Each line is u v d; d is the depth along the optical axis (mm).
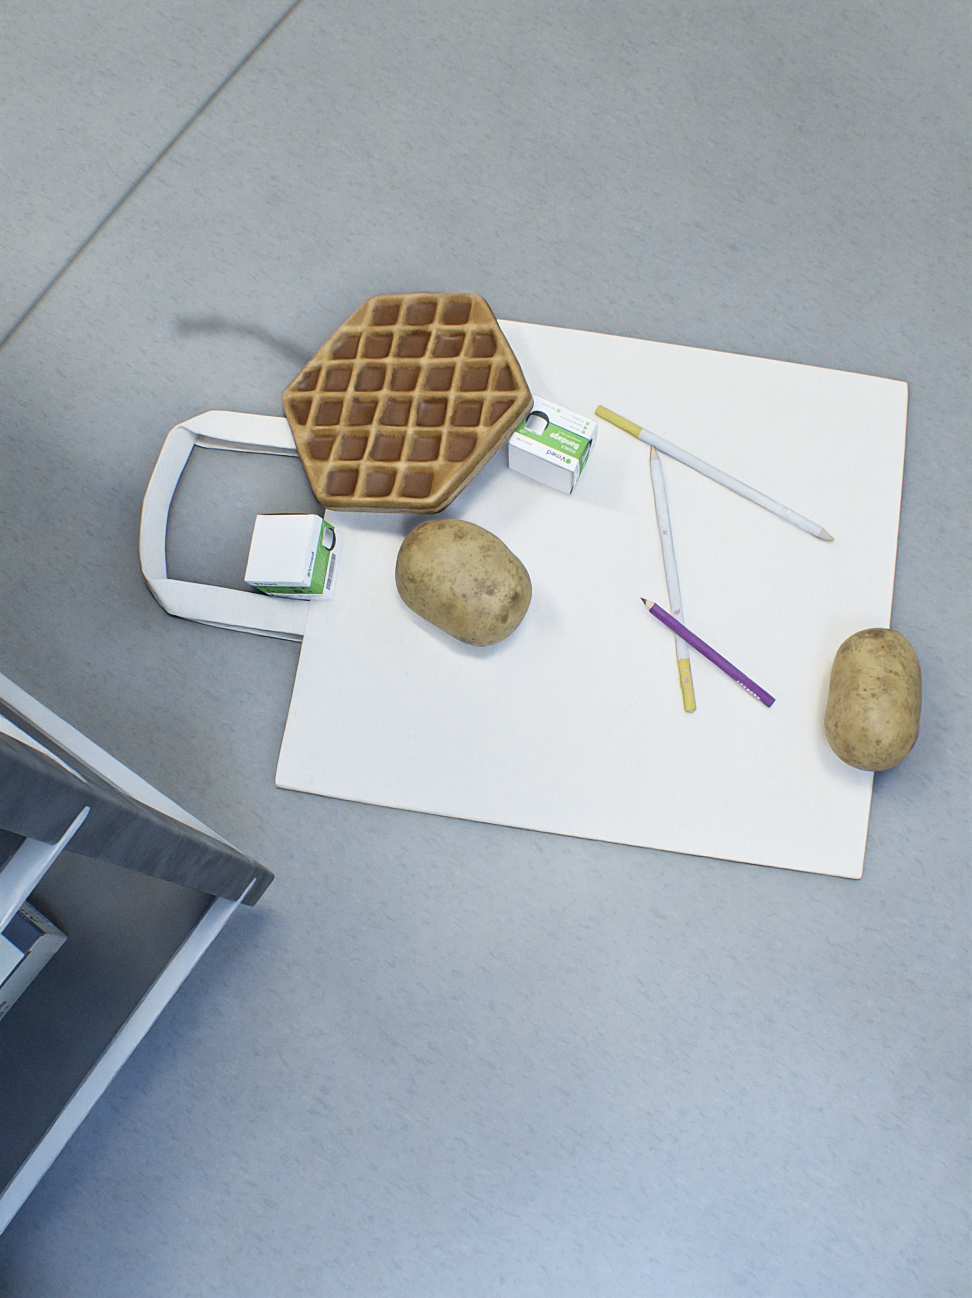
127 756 1015
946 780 1004
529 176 1120
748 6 1158
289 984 976
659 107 1135
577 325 1089
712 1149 947
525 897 989
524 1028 968
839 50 1148
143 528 1026
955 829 996
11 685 860
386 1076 961
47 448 1071
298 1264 931
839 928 981
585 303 1094
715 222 1109
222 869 747
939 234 1106
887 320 1088
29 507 1060
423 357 1028
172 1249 934
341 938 983
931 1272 924
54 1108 804
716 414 1060
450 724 1007
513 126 1132
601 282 1098
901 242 1104
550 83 1141
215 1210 940
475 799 998
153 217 1116
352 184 1121
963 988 970
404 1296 926
